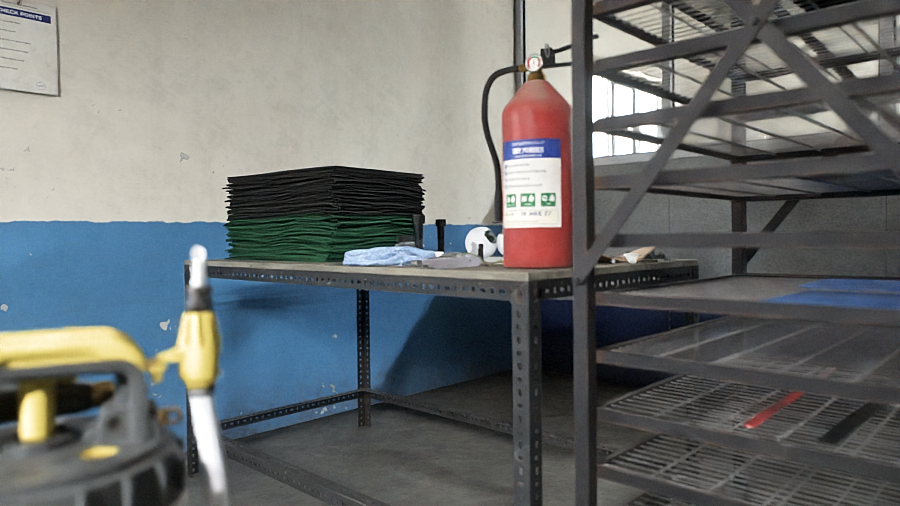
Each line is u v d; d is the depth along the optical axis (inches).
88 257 89.79
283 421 112.21
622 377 141.05
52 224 86.60
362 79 124.70
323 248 76.04
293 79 113.55
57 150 87.02
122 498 23.96
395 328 130.95
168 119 97.75
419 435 106.77
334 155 119.94
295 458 96.31
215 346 28.85
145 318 95.35
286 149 112.55
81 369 25.67
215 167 103.15
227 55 104.61
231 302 105.17
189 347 28.31
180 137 99.07
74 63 88.50
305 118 115.35
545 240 54.72
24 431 25.70
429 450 99.22
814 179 45.69
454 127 143.53
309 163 115.98
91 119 90.04
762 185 49.77
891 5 33.91
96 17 90.50
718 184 50.19
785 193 62.25
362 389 111.03
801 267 116.25
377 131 127.44
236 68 105.75
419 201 86.53
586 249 45.42
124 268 93.21
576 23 45.64
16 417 27.94
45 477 22.97
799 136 53.27
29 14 84.20
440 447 100.57
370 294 126.22
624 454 49.65
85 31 89.49
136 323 94.43
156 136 96.46
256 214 84.59
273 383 110.77
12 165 83.32
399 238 81.03
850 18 35.19
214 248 103.05
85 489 22.91
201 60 101.47
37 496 22.17
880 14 34.39
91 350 25.83
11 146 83.24
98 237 90.71
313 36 116.56
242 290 106.57
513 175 55.68
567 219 55.64
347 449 100.12
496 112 154.13
